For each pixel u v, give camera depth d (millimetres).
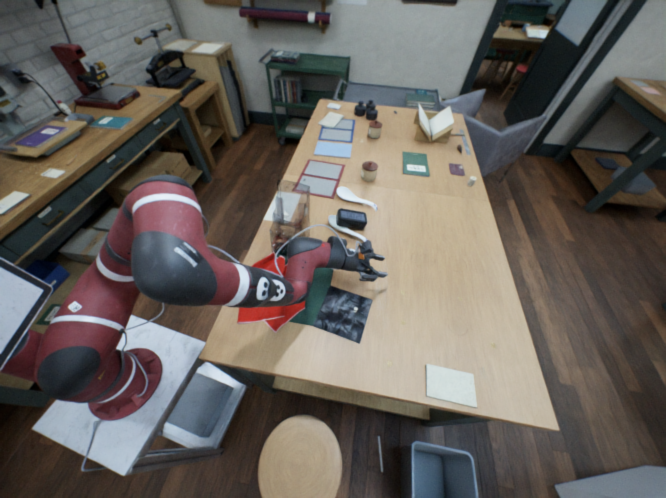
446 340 827
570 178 2877
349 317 864
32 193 1259
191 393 1280
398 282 956
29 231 1259
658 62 2315
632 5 2067
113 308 599
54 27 1710
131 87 2041
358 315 867
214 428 1277
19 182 1307
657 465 1349
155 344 885
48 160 1426
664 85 2297
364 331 839
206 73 2588
